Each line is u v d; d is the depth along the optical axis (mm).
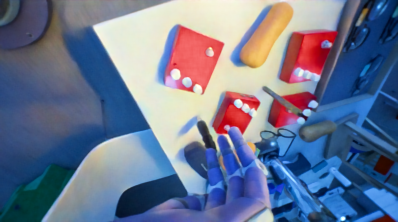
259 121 506
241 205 82
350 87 512
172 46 307
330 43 349
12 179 1285
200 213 51
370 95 539
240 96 399
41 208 1077
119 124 1248
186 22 303
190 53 299
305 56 367
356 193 3570
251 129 518
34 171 1294
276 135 512
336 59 408
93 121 1181
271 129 543
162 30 300
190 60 307
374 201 3031
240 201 87
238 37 343
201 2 291
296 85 461
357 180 3423
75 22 846
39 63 906
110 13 861
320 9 353
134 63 320
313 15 357
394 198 2995
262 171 140
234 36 340
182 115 420
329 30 360
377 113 2109
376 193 3117
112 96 1113
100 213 765
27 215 1000
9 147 1133
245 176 139
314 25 371
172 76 302
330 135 634
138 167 920
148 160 909
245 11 318
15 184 1318
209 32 323
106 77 1035
